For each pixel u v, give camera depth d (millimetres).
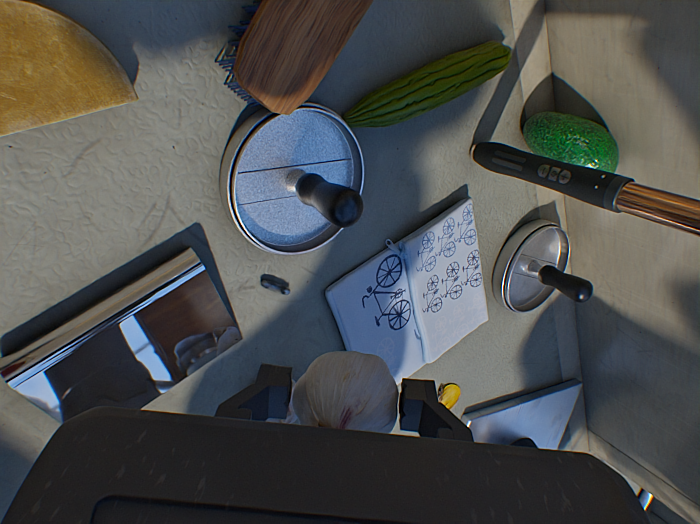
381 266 526
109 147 350
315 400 222
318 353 537
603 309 763
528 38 532
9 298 352
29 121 294
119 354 390
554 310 783
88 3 313
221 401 489
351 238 501
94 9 315
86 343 364
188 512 154
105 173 355
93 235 366
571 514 163
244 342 478
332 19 359
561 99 586
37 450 405
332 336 538
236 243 433
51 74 293
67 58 294
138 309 376
